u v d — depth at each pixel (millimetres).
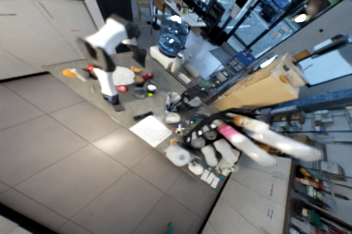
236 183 1557
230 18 2713
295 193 1106
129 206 1161
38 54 1046
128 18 1258
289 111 2744
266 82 591
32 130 1067
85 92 636
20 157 973
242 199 1317
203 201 1508
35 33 912
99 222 1029
